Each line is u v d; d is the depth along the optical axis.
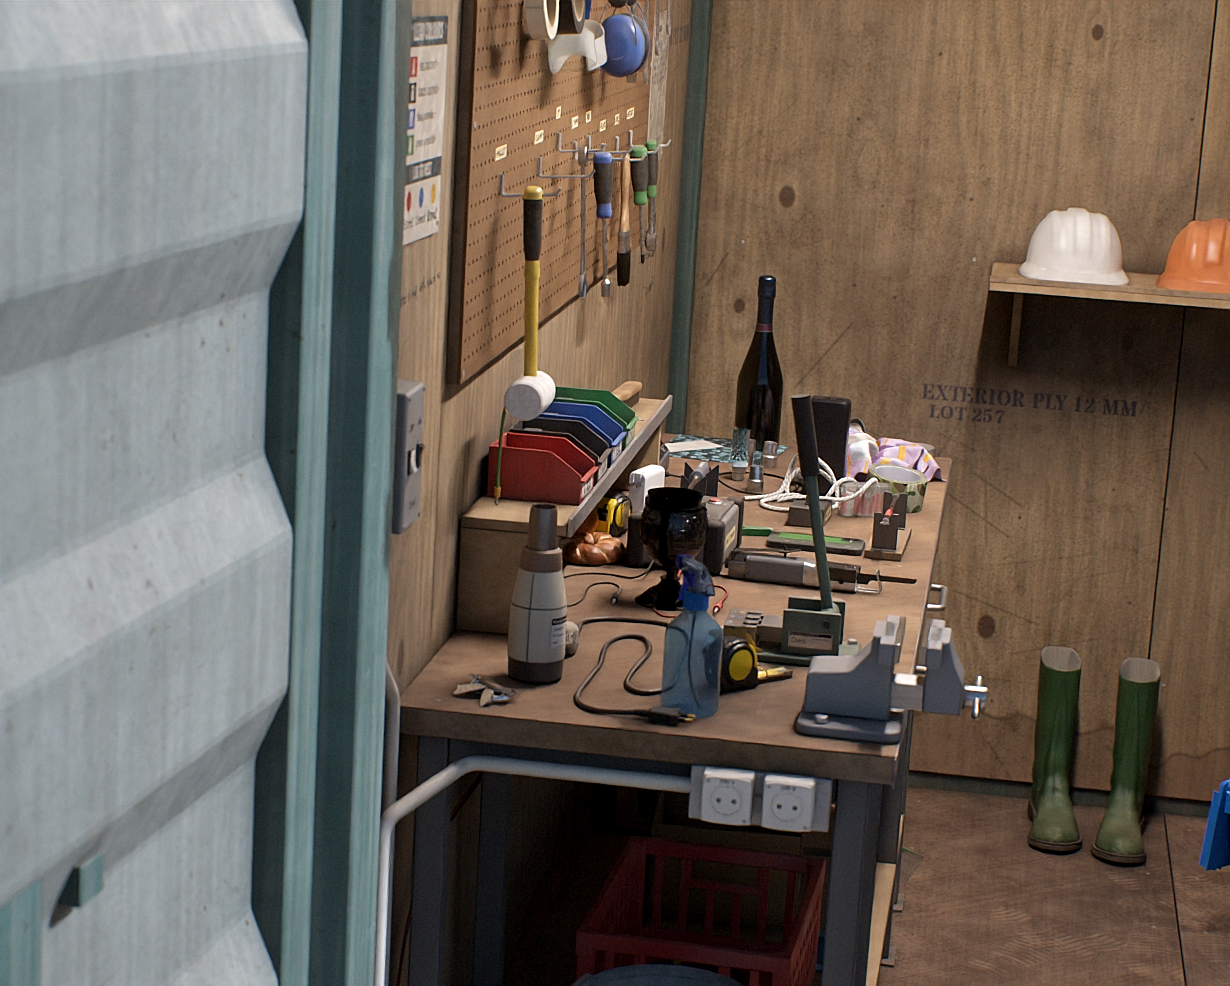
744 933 4.540
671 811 4.852
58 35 2.158
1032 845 5.608
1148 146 5.594
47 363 2.254
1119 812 5.634
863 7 5.628
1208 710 5.816
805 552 4.278
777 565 4.053
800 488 4.751
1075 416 5.733
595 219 4.496
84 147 2.201
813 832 5.058
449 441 3.572
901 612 3.943
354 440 2.962
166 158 2.367
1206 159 5.580
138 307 2.396
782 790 3.250
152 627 2.450
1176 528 5.747
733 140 5.728
